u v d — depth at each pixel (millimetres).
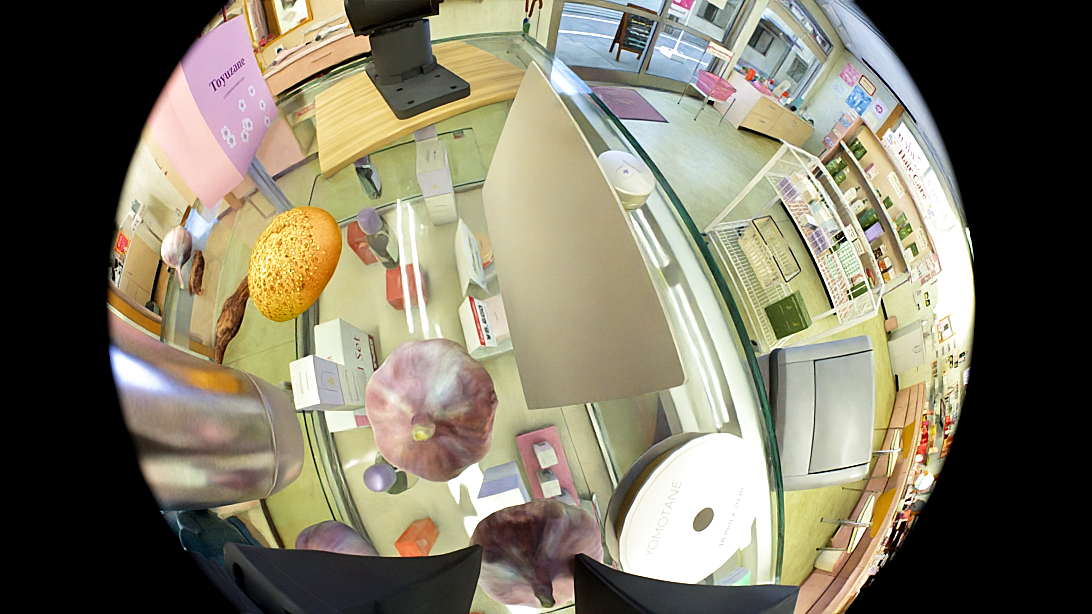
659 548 81
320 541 57
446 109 180
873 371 251
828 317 1372
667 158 1613
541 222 92
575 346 79
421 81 183
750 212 1571
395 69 168
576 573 60
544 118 82
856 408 261
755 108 1793
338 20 658
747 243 1210
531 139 93
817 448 305
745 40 1284
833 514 746
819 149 2265
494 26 1214
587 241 70
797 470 320
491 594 60
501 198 127
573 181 72
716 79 1696
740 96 1853
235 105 97
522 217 106
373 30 122
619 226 58
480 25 1177
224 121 88
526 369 117
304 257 105
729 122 2178
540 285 97
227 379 57
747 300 1276
